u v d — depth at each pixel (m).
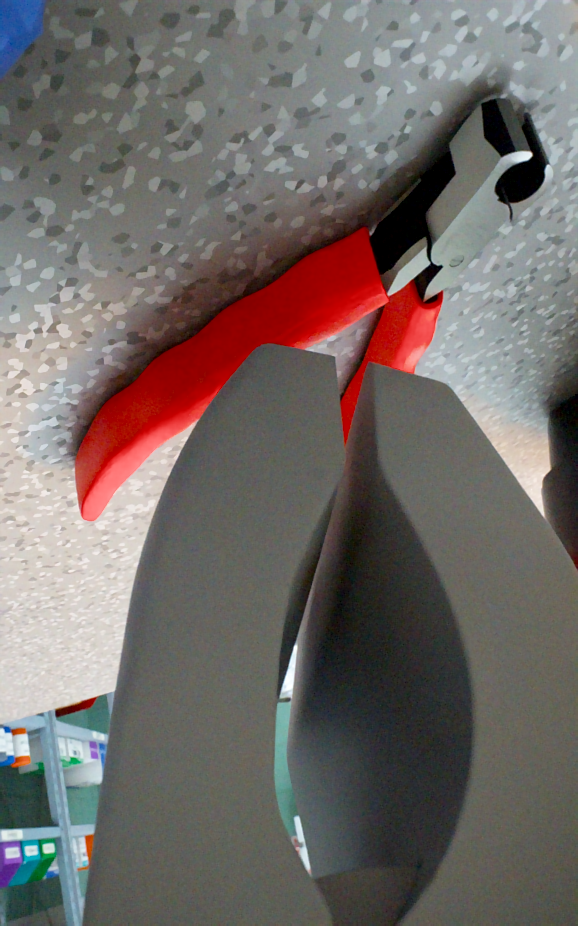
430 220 0.136
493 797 0.075
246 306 0.154
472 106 0.127
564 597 0.094
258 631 0.085
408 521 0.101
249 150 0.124
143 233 0.133
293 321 0.148
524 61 0.120
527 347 0.214
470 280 0.175
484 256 0.168
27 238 0.126
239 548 0.092
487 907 0.069
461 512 0.103
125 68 0.104
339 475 0.105
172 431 0.165
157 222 0.132
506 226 0.160
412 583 0.101
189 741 0.076
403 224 0.139
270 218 0.139
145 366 0.169
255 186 0.131
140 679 0.079
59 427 0.180
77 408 0.176
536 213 0.159
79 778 3.689
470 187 0.127
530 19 0.113
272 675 0.081
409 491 0.104
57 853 2.863
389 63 0.115
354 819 0.123
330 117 0.122
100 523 0.235
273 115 0.118
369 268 0.143
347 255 0.145
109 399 0.174
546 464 0.316
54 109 0.106
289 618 0.105
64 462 0.196
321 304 0.145
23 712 0.443
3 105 0.103
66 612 0.300
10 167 0.112
